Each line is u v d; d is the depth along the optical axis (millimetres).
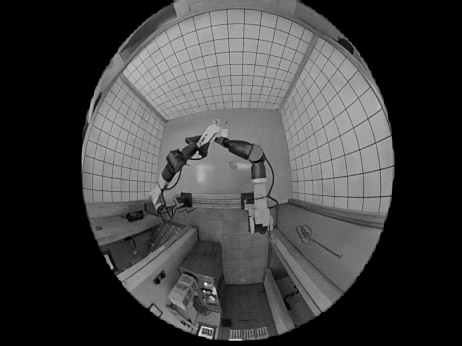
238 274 1250
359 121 106
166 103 645
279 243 993
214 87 627
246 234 1455
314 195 455
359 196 121
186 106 776
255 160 310
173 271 488
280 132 855
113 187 207
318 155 427
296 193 684
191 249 1058
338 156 267
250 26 172
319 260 328
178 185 764
